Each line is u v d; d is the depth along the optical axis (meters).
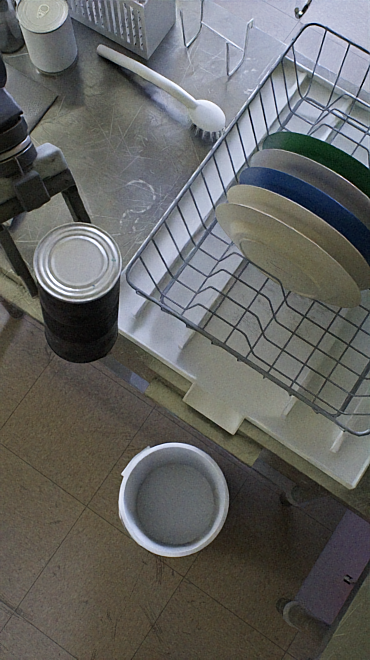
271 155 0.970
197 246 1.119
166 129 1.217
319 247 0.888
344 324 1.101
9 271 1.157
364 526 1.667
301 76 1.206
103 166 1.201
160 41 1.256
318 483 1.072
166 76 1.242
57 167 0.872
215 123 1.180
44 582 1.879
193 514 1.915
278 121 1.163
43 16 1.148
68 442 1.968
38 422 1.982
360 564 1.646
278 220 0.893
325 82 1.201
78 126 1.220
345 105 1.192
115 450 1.962
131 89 1.236
